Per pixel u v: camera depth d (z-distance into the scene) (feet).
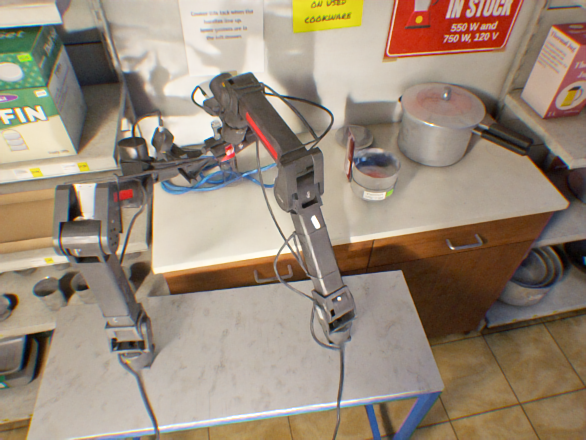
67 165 3.094
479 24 4.257
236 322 3.301
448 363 5.907
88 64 3.691
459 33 4.284
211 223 3.832
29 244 3.707
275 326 3.283
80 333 3.216
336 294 2.919
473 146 4.658
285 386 2.969
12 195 4.068
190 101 4.231
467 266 4.643
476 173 4.353
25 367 5.023
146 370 3.031
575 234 5.120
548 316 6.431
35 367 5.342
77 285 4.499
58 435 2.729
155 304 3.398
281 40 3.973
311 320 3.007
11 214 4.031
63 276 4.832
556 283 5.736
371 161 3.967
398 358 3.121
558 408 5.508
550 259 6.087
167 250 3.616
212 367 3.054
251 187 4.160
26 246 3.716
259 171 3.262
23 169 3.041
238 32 3.819
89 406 2.855
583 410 5.493
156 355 3.108
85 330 3.234
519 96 4.822
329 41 4.078
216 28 3.754
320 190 2.769
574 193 5.572
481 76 4.747
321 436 5.245
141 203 2.987
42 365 5.361
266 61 4.093
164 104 4.195
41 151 3.048
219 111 3.180
